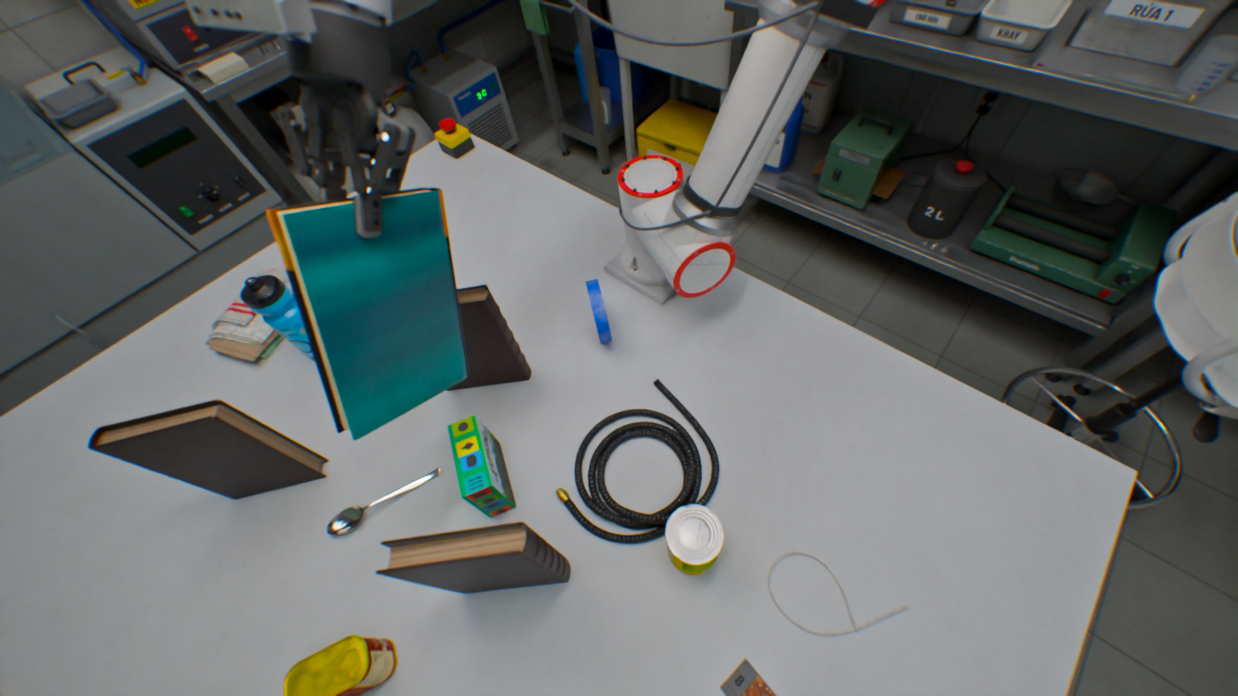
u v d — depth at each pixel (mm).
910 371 831
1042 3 1122
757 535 706
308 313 444
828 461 757
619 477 773
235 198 1551
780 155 1755
